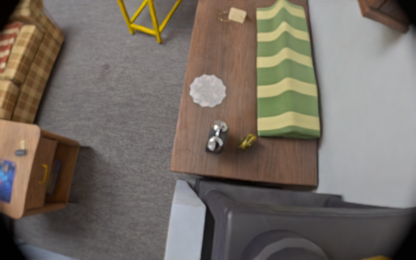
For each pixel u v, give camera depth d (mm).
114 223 1314
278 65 666
